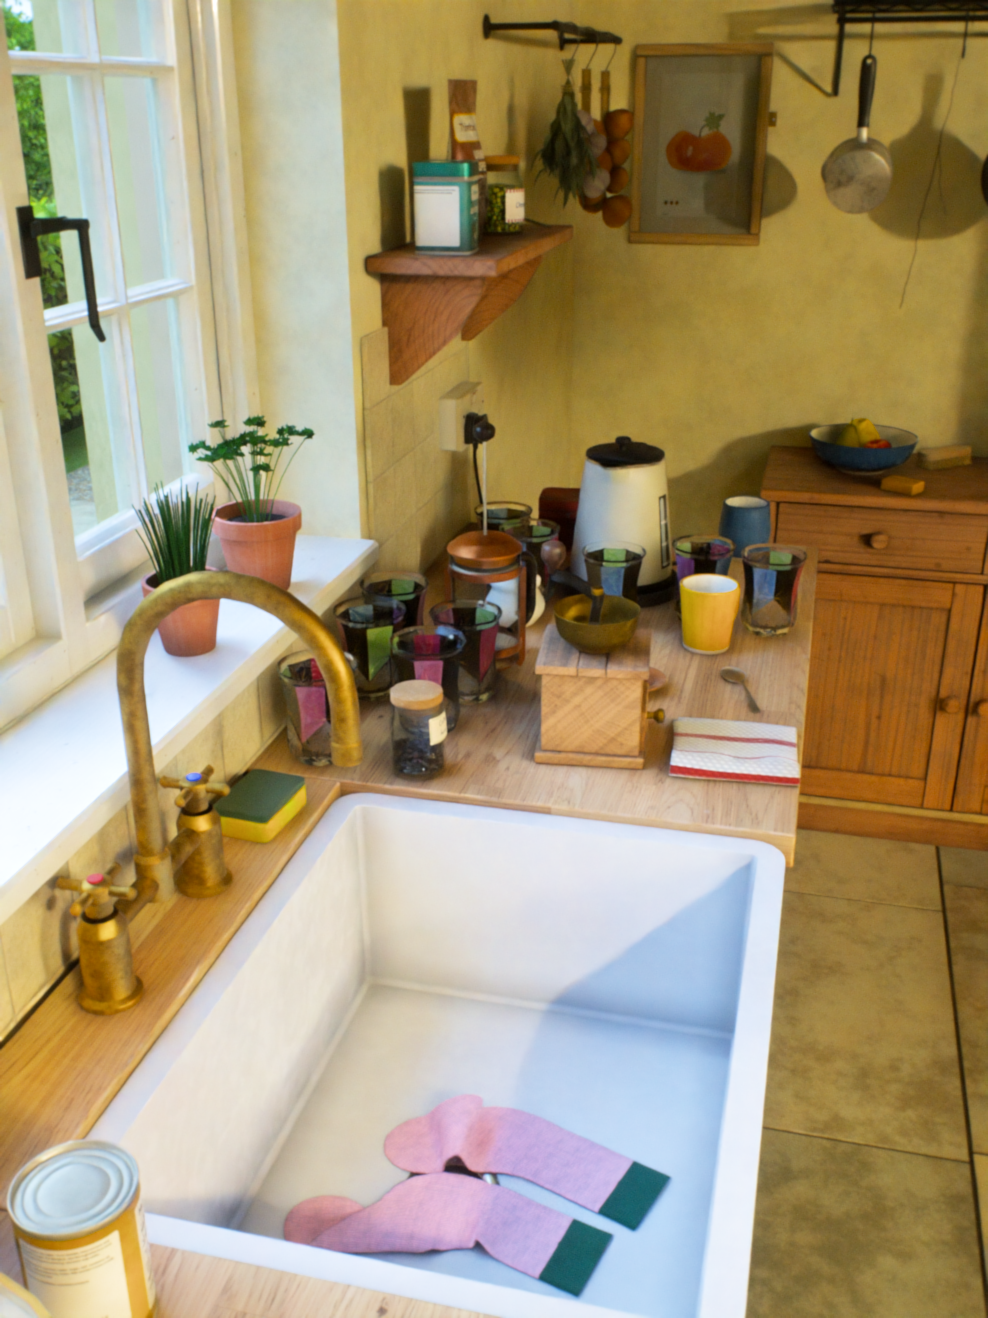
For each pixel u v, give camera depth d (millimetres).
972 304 2946
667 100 2930
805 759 3065
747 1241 889
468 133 1825
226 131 1609
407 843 1444
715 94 2901
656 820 1392
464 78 2100
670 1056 1403
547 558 1546
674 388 3181
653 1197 1219
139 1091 1024
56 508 1326
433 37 1928
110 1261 766
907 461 3025
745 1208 915
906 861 3013
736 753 1509
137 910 1125
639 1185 1233
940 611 2852
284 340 1740
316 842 1367
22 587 1339
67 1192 777
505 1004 1484
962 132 2819
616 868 1391
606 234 3080
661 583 1978
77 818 1118
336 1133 1300
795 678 1725
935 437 3076
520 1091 1354
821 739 3035
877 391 3068
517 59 2416
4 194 1196
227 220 1649
